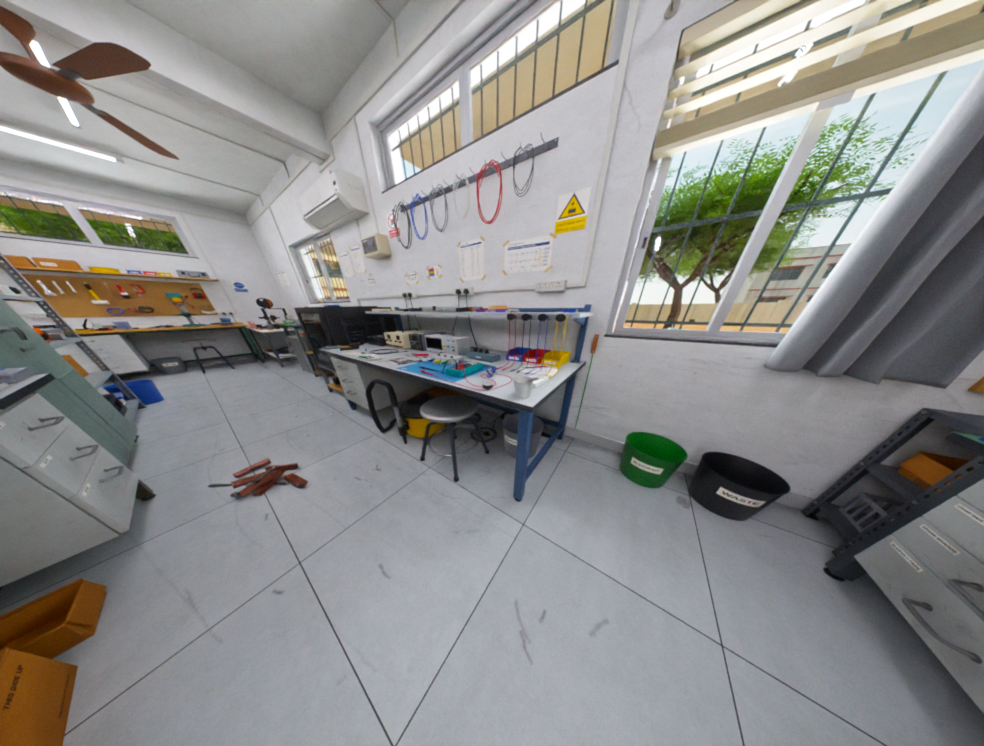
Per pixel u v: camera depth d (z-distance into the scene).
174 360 3.008
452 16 0.975
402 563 0.761
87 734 0.457
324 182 1.642
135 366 2.657
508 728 0.462
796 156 0.679
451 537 0.847
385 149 1.542
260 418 1.778
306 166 2.007
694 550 0.798
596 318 1.128
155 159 2.138
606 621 0.618
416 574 0.730
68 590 0.630
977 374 0.621
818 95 0.597
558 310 1.162
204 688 0.512
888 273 0.614
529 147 0.971
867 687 0.509
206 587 0.698
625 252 0.973
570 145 0.921
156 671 0.537
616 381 1.196
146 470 1.208
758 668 0.537
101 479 0.771
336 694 0.503
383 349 1.595
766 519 0.913
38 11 0.917
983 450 0.471
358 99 1.419
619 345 1.117
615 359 1.154
